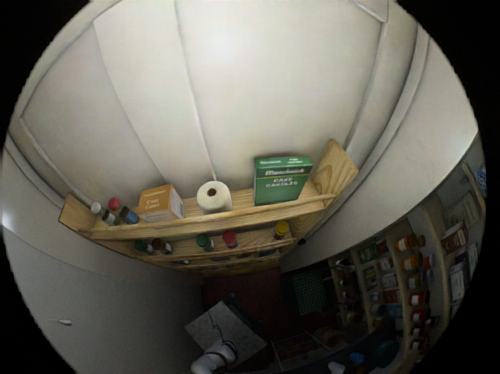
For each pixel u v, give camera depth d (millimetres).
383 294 542
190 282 1103
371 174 293
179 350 557
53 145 107
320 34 92
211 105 173
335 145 219
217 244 530
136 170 235
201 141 206
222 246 525
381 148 233
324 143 257
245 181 322
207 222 281
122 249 388
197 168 250
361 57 105
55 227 165
